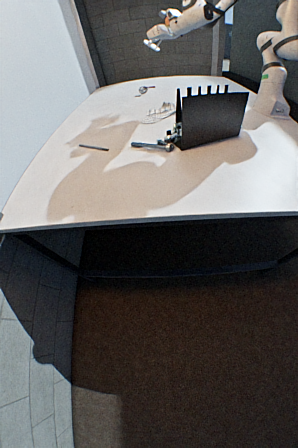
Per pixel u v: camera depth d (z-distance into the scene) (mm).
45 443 313
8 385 343
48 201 388
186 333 832
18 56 323
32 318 608
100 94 979
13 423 257
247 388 571
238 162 357
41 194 412
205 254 1064
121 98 794
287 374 536
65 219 344
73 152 502
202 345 778
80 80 864
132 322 915
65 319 870
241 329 775
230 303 871
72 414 603
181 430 503
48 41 439
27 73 405
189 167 367
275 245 989
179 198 322
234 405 532
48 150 565
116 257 1159
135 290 1018
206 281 972
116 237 1244
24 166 514
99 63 1613
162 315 912
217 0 695
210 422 502
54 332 738
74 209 354
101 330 910
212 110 320
